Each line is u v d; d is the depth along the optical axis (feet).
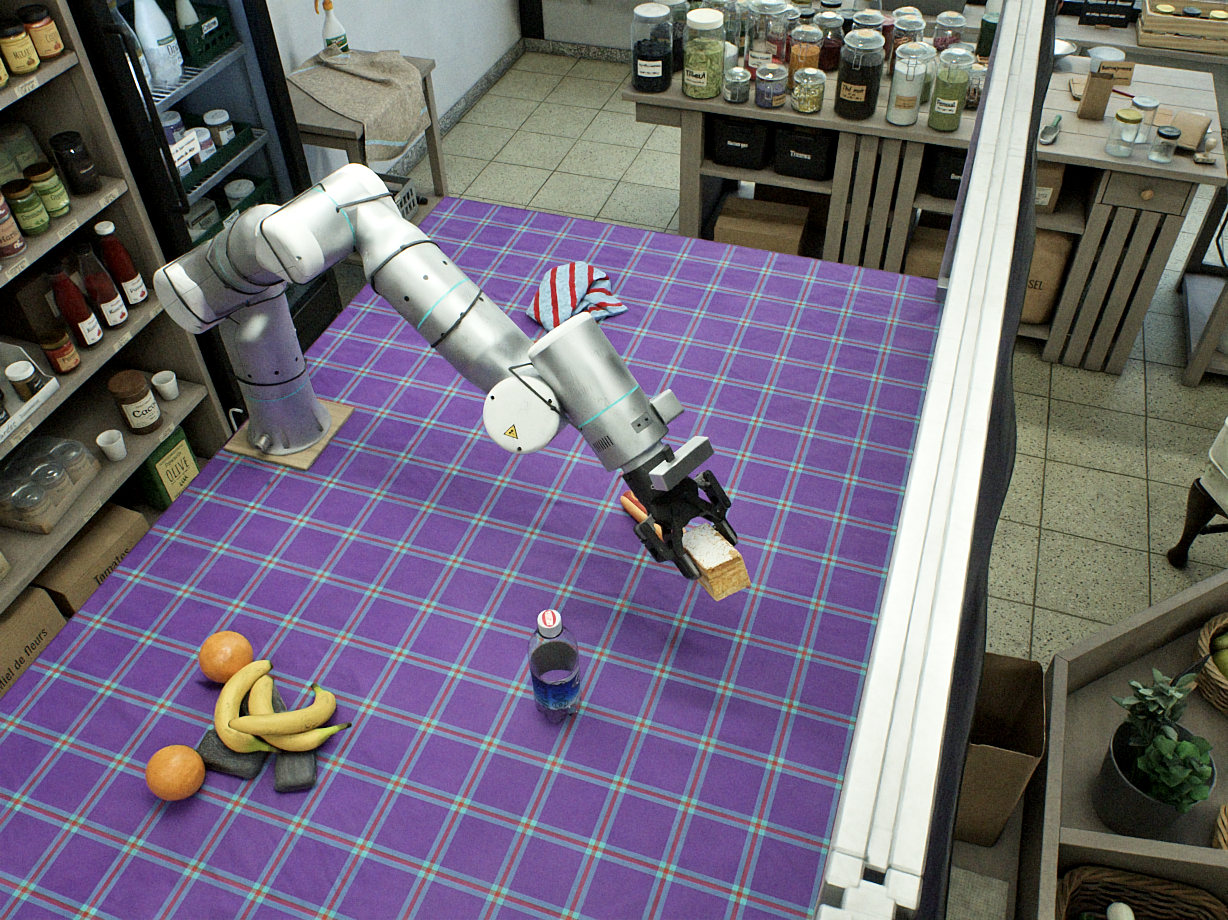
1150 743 4.924
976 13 14.671
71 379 7.816
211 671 5.095
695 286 7.633
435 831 4.670
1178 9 13.995
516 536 5.922
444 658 5.336
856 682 5.195
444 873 4.531
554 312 7.231
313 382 6.921
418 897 4.457
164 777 4.621
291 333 6.011
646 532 4.322
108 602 5.625
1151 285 10.415
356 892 4.476
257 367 5.958
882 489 6.141
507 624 5.484
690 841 4.619
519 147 15.094
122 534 8.903
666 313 7.404
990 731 5.269
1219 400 10.949
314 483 6.248
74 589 8.546
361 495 6.171
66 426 8.965
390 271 4.548
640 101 10.746
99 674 5.293
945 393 2.166
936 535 1.927
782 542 5.860
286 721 4.759
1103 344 11.046
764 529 5.931
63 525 8.135
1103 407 10.896
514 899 4.446
